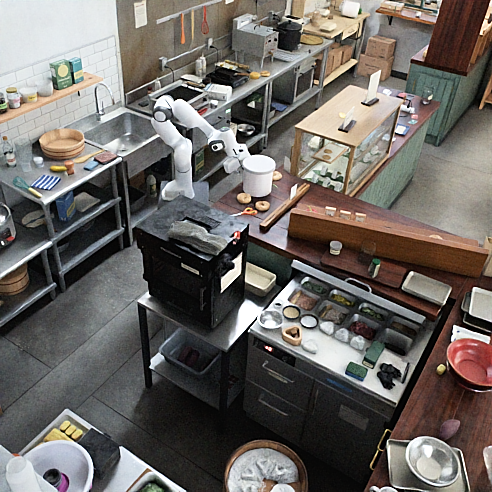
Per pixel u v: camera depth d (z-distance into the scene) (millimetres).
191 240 2637
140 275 4452
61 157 4068
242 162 3560
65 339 3888
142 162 4397
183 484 3100
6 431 3305
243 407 3262
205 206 2930
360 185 3913
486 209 5462
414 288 2888
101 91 4561
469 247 2932
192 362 3455
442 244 2943
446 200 5556
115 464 2218
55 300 4184
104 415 3423
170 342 3518
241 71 5626
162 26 4895
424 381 2435
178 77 5355
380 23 7842
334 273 2996
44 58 3958
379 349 2677
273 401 3052
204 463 3206
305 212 3114
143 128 4758
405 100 5156
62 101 4246
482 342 2456
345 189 3637
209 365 3358
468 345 2463
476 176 5962
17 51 3748
